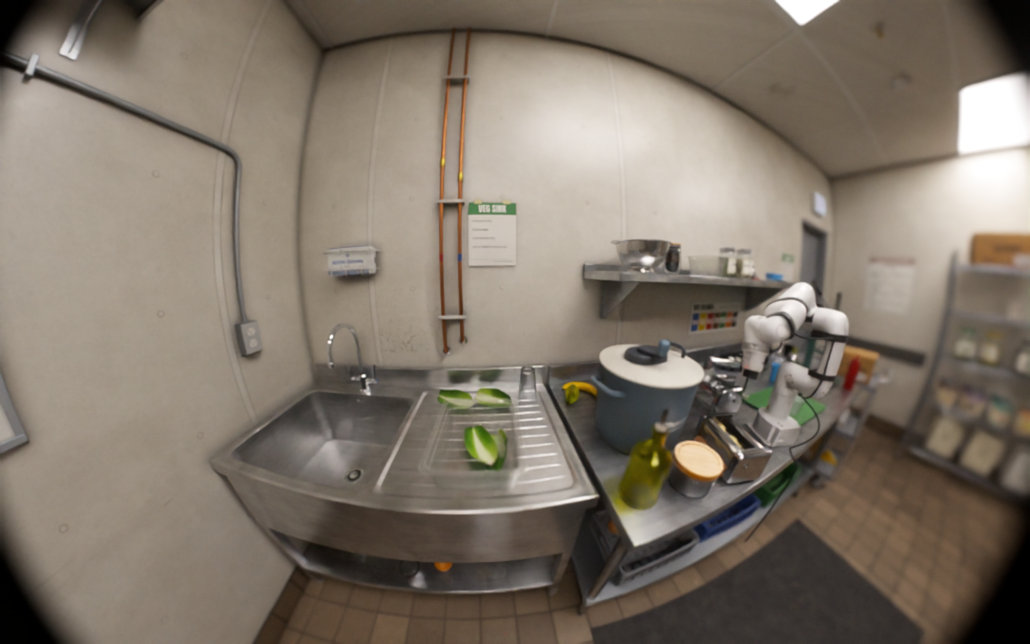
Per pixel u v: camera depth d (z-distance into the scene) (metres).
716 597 0.383
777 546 0.452
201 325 0.373
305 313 0.860
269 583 0.303
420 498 0.411
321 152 0.747
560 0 0.537
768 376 0.813
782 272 1.133
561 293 0.970
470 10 0.592
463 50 0.730
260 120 0.468
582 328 1.007
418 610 0.482
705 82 0.809
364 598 0.475
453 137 0.812
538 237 0.921
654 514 0.342
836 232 1.156
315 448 0.744
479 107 0.798
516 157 0.855
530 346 0.995
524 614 0.501
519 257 0.927
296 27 0.421
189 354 0.327
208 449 0.323
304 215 0.787
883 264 0.716
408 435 0.640
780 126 0.869
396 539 0.398
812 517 0.470
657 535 0.293
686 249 1.004
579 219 0.925
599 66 0.799
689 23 0.497
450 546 0.416
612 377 0.577
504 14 0.622
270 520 0.361
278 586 0.326
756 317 0.431
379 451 0.844
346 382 0.916
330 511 0.367
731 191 0.982
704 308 1.072
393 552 0.409
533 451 0.597
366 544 0.397
